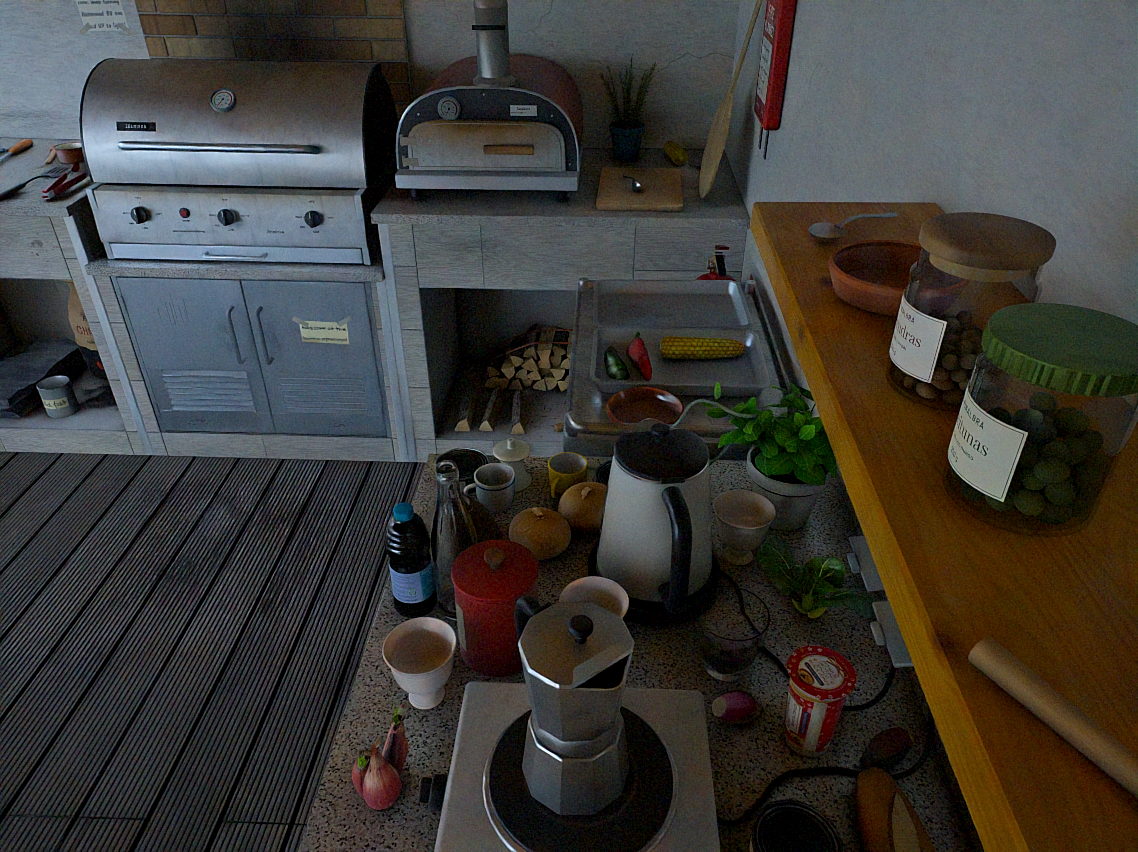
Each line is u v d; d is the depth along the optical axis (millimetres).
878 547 538
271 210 2496
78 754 1989
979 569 493
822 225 934
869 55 1325
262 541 2603
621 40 2795
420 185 2463
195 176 2512
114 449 2979
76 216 2530
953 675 429
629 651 726
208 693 2125
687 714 894
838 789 905
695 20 2751
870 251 844
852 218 935
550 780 776
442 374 2978
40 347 3265
